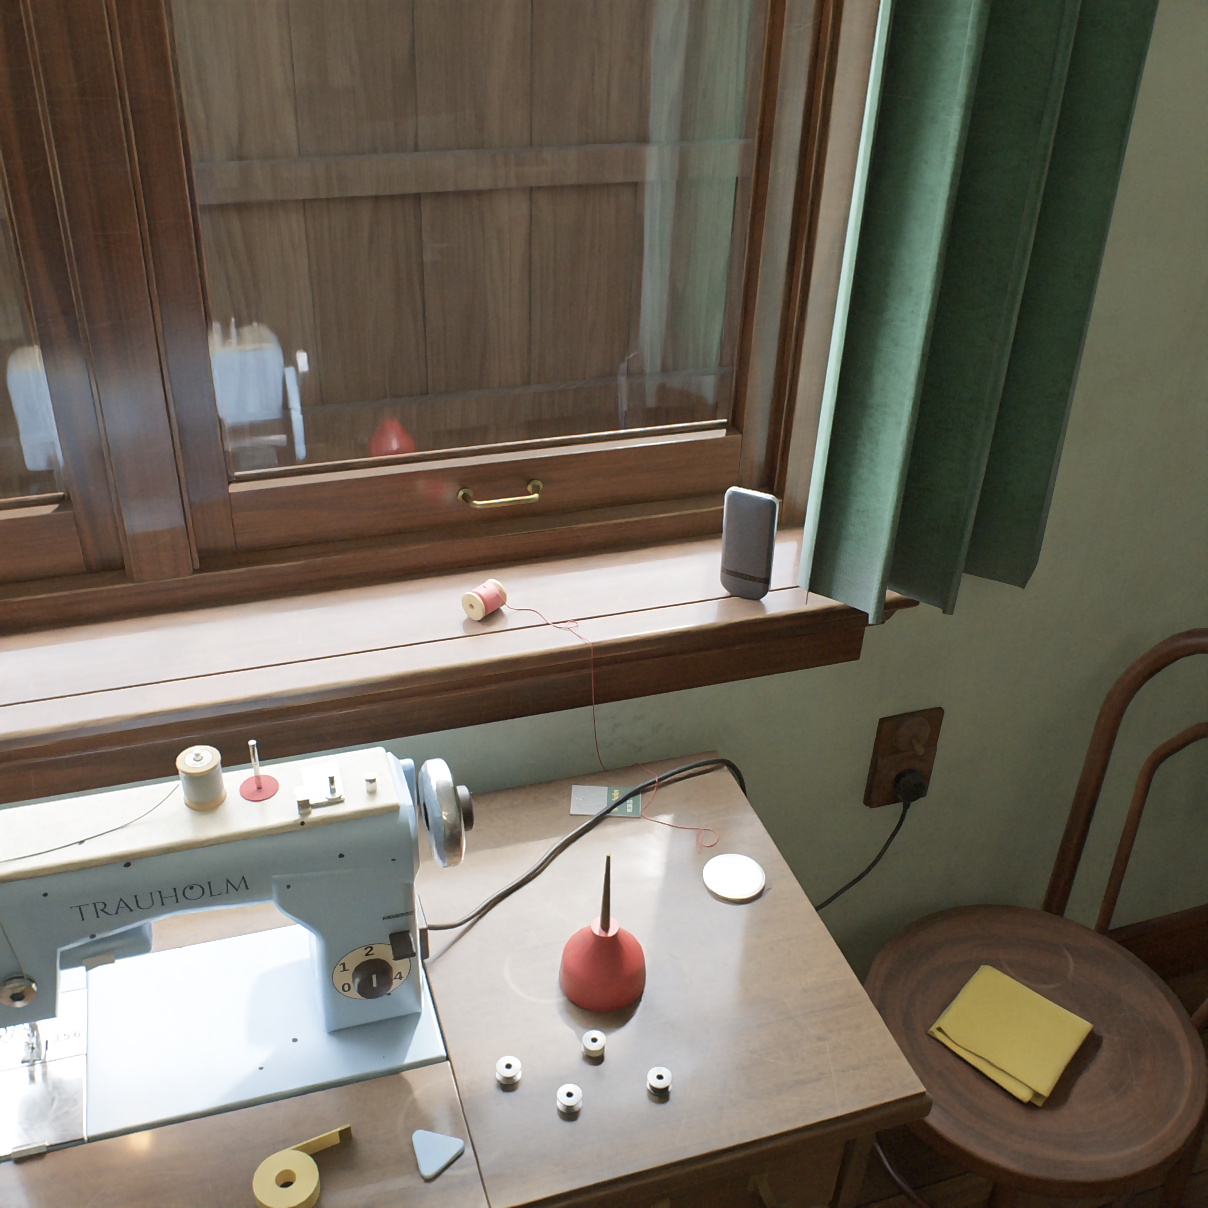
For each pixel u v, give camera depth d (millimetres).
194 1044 1037
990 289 1150
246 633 1293
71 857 892
